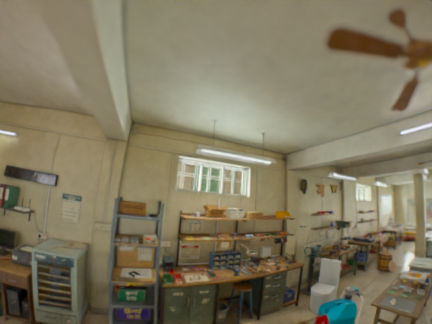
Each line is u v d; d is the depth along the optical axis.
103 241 2.084
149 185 2.556
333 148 2.572
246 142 3.177
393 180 4.910
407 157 2.766
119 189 2.380
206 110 2.123
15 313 1.062
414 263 2.294
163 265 2.225
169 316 1.728
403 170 2.827
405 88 0.699
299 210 3.573
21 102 1.907
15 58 1.057
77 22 0.580
